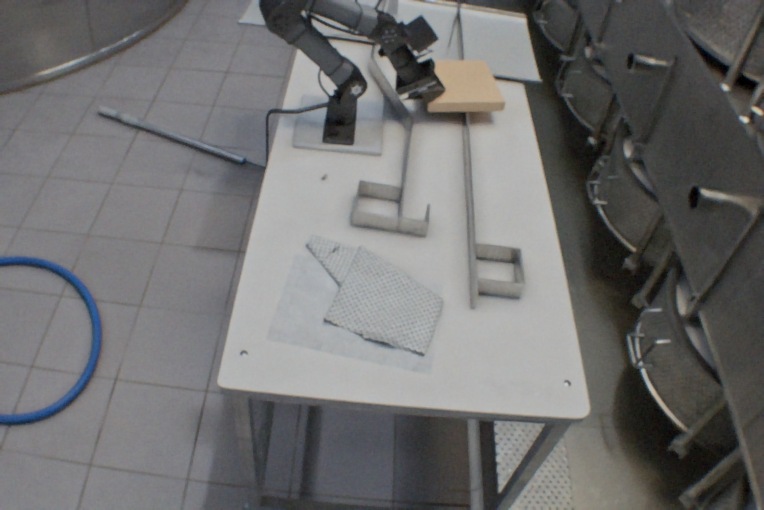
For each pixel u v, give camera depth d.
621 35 2.353
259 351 1.117
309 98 1.623
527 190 1.494
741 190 1.509
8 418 1.795
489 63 1.865
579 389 1.136
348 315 1.184
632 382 2.142
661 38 2.009
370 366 1.123
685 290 1.811
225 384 1.065
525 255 1.349
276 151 1.486
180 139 2.762
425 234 1.346
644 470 1.916
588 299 2.379
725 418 1.603
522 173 1.535
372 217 1.328
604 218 2.281
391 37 1.394
